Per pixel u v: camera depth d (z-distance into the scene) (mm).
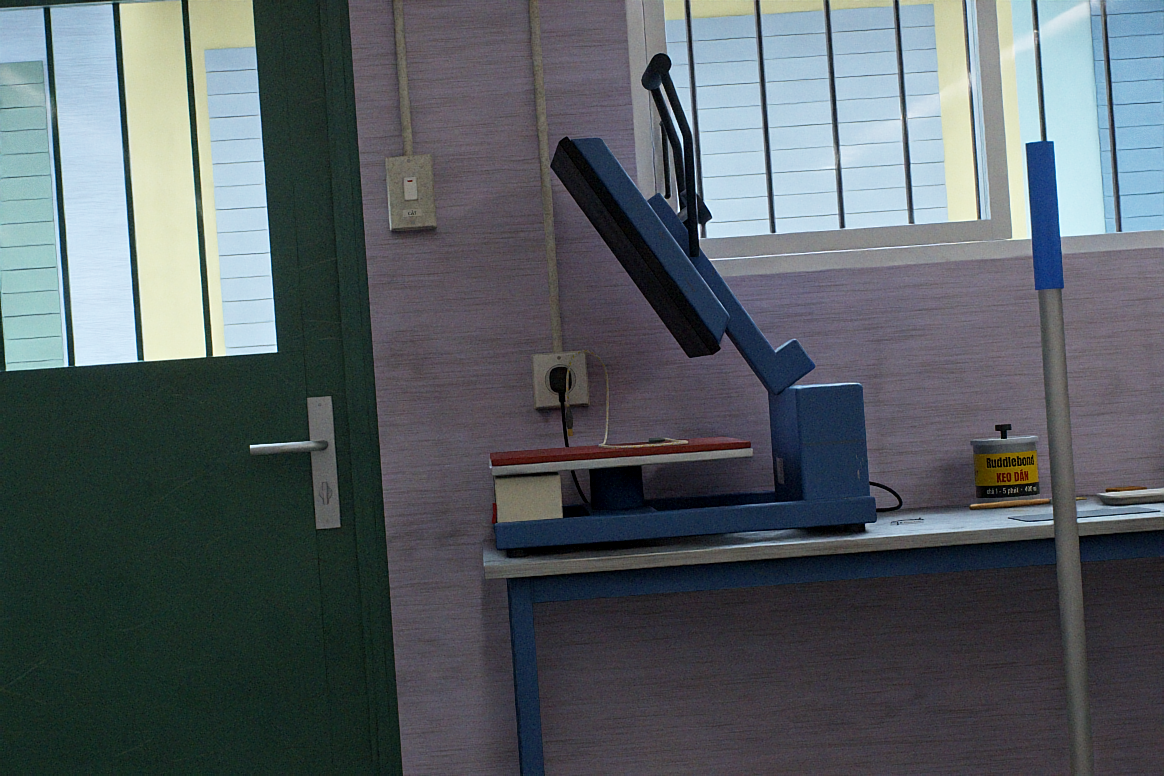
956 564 3447
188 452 4056
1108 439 4026
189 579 4056
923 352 4012
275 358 4063
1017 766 4019
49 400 4045
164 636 4054
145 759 4053
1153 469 4029
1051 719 4022
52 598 4046
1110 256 4026
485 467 3979
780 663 4001
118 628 4051
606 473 3671
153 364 4053
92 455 4049
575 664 3986
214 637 4058
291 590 4064
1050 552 3453
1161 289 4030
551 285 3966
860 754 4007
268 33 4062
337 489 4062
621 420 3989
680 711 3994
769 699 4000
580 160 3515
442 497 3976
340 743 4068
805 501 3514
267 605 4062
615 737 3989
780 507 3509
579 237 3986
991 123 4053
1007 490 3857
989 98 4053
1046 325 2228
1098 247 4055
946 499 4014
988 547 3449
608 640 3988
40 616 4045
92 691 4049
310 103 4065
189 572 4056
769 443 4000
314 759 4066
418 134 3973
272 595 4063
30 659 4044
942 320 4013
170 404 4055
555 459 3516
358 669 4069
